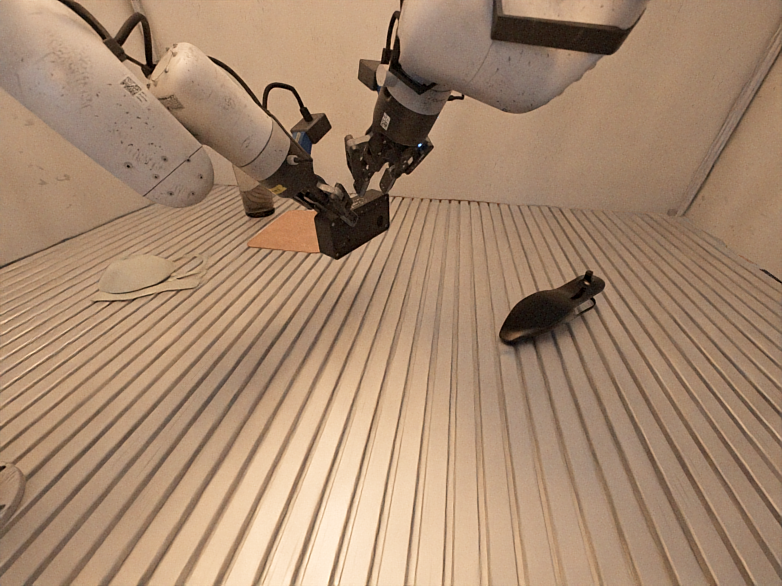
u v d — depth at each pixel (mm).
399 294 644
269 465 363
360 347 519
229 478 351
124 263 642
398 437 404
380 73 321
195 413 419
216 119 328
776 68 764
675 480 352
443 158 1050
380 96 357
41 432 394
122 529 311
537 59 231
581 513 331
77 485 345
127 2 930
